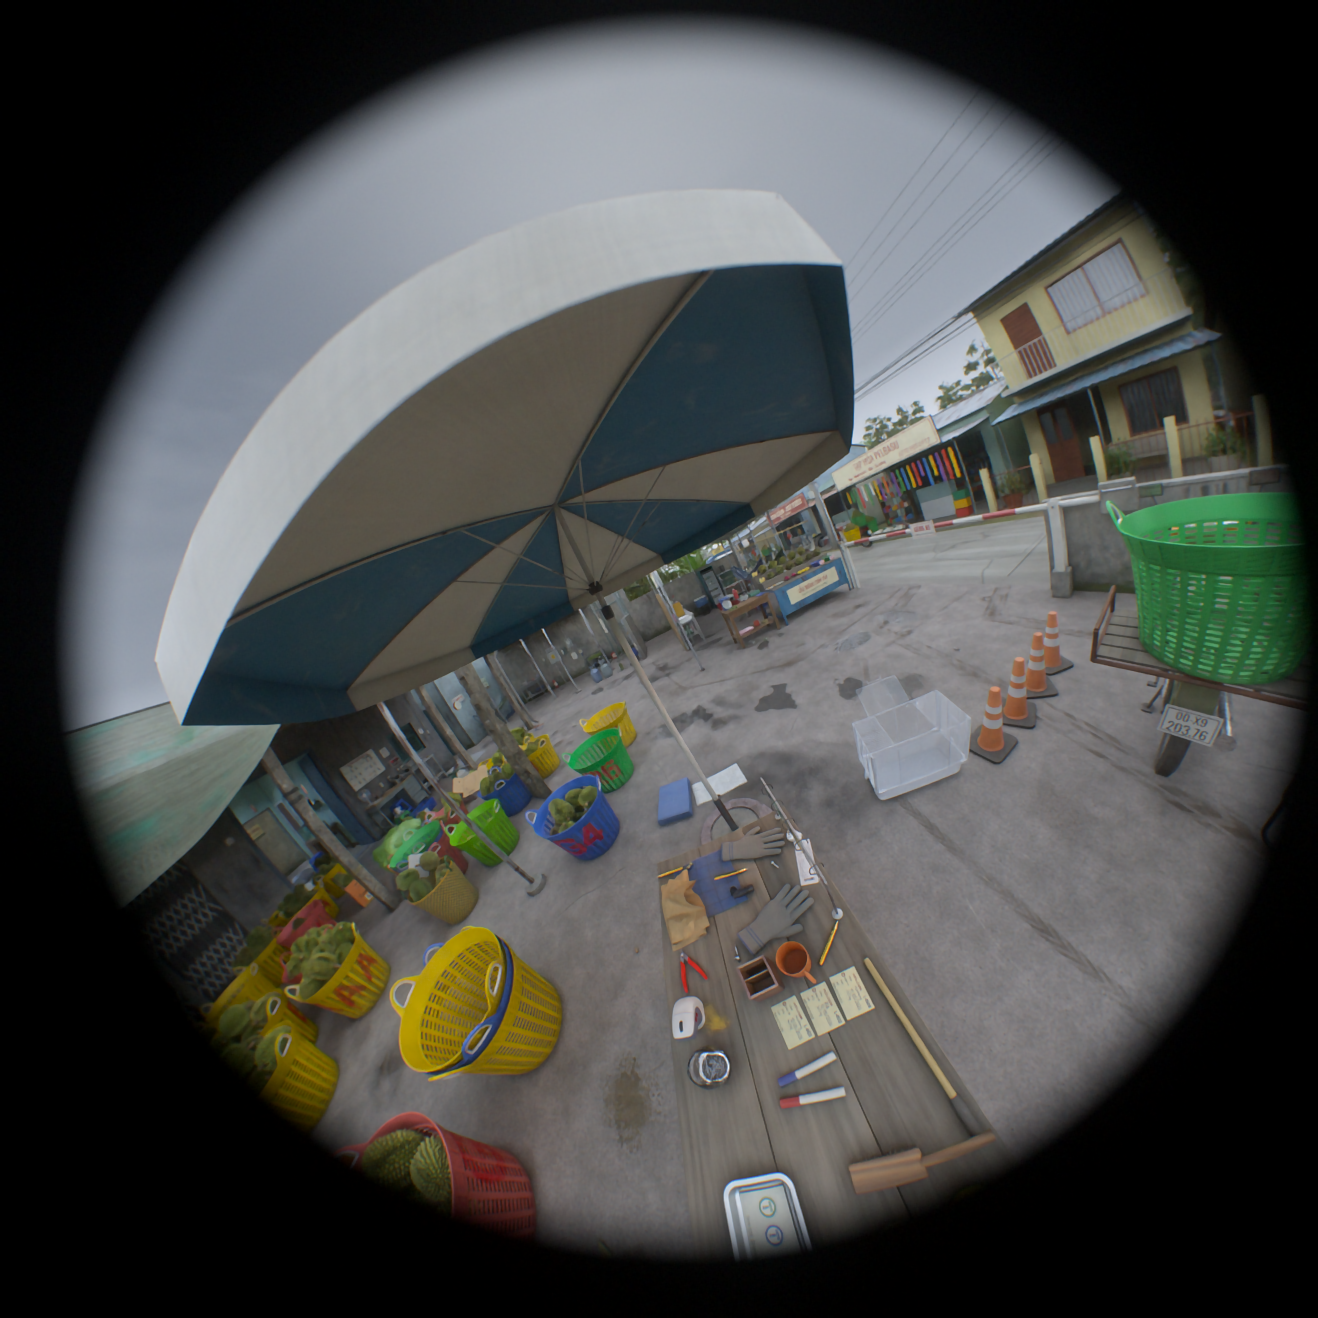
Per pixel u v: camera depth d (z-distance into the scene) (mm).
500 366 175
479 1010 576
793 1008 304
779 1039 250
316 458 66
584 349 214
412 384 72
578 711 5972
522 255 63
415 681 961
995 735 992
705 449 799
